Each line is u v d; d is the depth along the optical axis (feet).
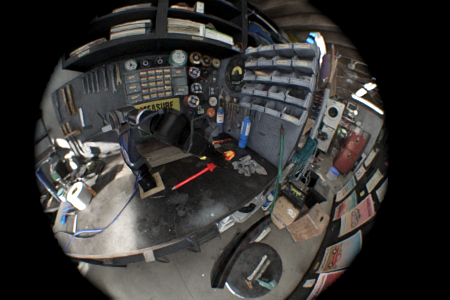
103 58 0.920
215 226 2.143
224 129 3.772
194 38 1.335
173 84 2.513
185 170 2.055
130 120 0.702
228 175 1.967
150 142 2.993
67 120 0.988
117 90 1.734
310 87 0.881
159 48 1.476
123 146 0.990
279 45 0.859
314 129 1.208
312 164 3.567
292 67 0.961
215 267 0.675
